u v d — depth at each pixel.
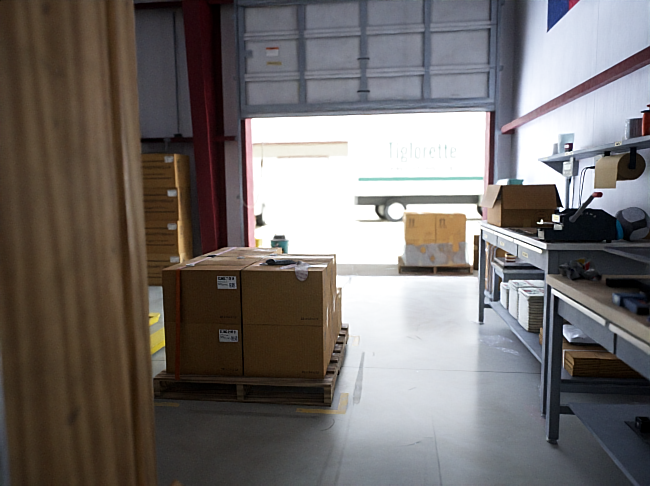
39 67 1.005
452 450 2.165
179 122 6.504
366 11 5.854
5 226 0.916
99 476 1.217
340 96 5.996
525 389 2.814
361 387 2.868
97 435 1.208
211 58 6.227
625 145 2.601
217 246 6.461
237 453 2.159
